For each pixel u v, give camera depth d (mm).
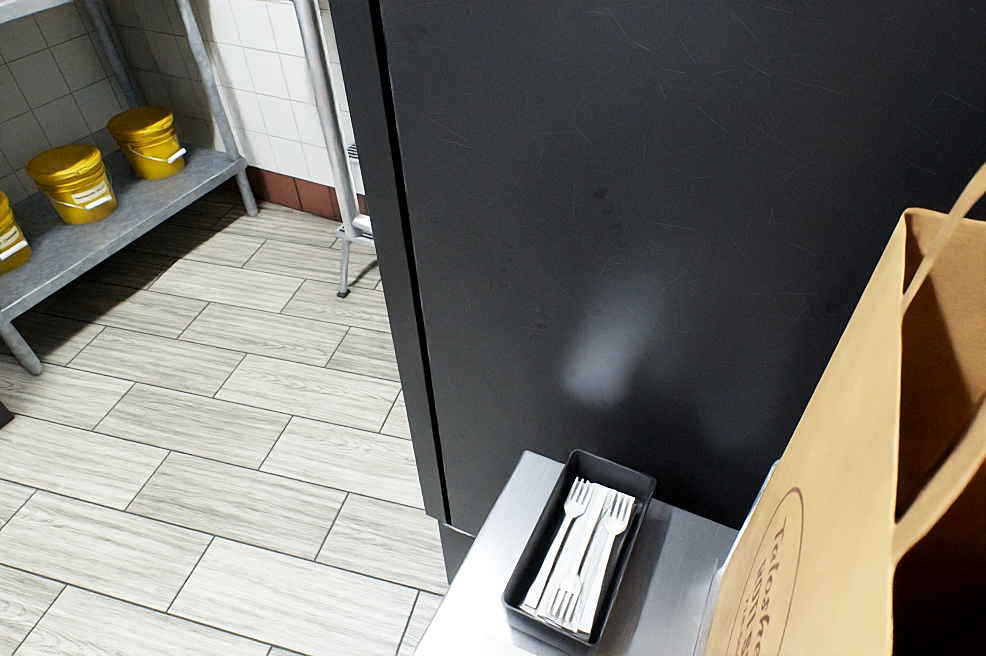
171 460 1599
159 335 1945
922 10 368
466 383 813
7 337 1713
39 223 1981
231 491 1528
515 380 764
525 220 600
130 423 1690
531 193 577
